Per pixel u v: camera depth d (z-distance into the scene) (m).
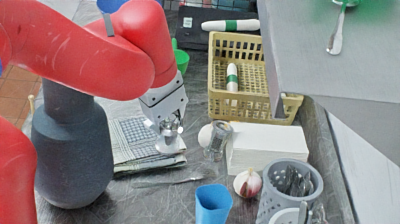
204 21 1.695
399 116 0.630
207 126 1.242
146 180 1.154
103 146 0.999
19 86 2.887
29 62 0.654
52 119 0.951
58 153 0.956
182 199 1.121
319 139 1.191
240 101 1.418
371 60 0.609
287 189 1.048
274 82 0.572
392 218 0.873
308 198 0.964
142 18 0.781
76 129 0.951
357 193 1.042
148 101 0.896
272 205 0.994
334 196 1.046
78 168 0.978
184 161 1.204
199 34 1.625
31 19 0.626
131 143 1.222
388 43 0.646
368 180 0.991
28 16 0.624
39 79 2.955
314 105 1.270
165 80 0.866
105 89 0.702
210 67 1.373
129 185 1.137
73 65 0.665
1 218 0.800
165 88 0.883
